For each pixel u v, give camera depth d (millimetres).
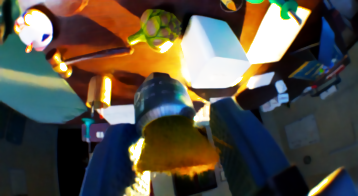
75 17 210
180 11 268
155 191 2585
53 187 1889
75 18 213
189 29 287
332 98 1928
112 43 317
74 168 2351
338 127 1694
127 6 231
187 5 255
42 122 713
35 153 1650
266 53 443
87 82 444
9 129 1017
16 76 263
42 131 2062
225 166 60
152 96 69
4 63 183
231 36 265
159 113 63
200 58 247
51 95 450
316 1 179
